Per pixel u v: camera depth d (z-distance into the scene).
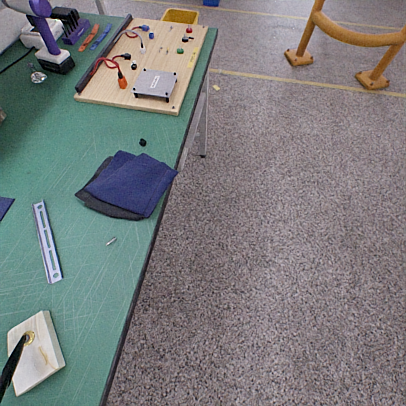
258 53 2.220
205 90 1.103
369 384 0.986
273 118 1.781
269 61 2.158
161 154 0.593
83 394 0.356
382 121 1.789
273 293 1.158
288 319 1.102
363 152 1.629
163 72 0.701
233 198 1.423
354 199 1.438
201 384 0.975
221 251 1.258
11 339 0.371
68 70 0.748
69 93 0.703
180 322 1.086
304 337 1.067
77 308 0.415
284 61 2.163
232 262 1.230
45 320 0.386
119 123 0.644
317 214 1.381
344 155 1.612
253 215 1.369
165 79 0.684
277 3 2.757
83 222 0.496
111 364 0.376
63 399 0.353
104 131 0.628
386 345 1.058
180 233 1.304
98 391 0.358
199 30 0.874
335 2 2.802
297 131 1.717
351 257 1.256
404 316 1.119
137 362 1.007
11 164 0.568
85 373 0.369
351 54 2.245
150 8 2.627
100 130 0.630
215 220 1.348
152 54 0.789
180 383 0.975
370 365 1.019
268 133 1.701
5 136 0.612
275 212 1.382
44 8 0.593
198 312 1.109
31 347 0.366
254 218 1.359
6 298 0.420
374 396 0.967
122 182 0.511
